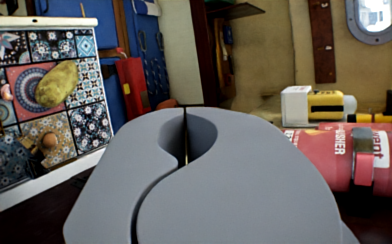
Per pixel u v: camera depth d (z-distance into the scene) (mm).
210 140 99
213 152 71
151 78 1154
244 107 1289
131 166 64
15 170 365
